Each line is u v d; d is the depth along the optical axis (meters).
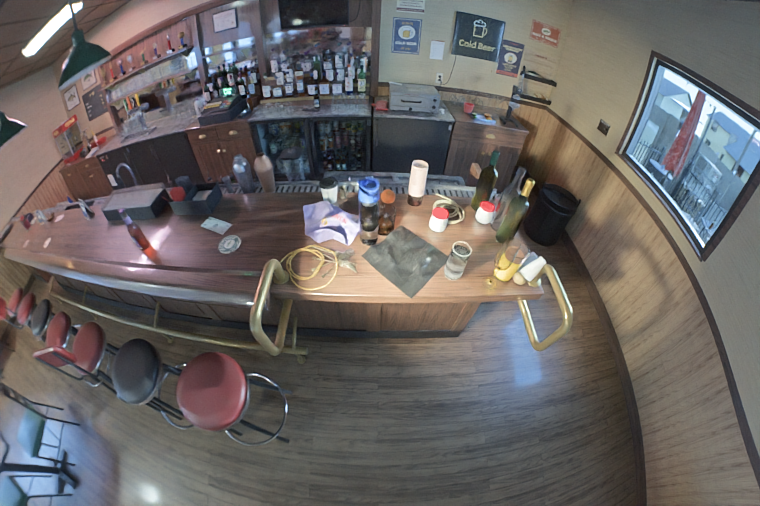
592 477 1.027
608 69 1.539
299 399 1.512
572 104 2.213
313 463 1.243
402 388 1.604
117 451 0.892
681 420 0.722
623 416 1.299
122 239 0.952
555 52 2.161
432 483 1.185
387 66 2.490
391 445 1.352
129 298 1.587
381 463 1.273
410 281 0.887
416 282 0.885
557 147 2.611
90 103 2.008
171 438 1.153
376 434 1.396
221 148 2.471
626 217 1.668
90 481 0.556
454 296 0.862
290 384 1.573
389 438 1.382
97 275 0.777
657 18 0.694
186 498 0.877
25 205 1.360
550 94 2.576
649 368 1.234
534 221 2.484
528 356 1.747
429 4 1.954
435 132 2.458
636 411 1.219
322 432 1.382
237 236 0.994
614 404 1.390
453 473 1.223
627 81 1.356
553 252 2.480
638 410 1.205
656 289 1.312
